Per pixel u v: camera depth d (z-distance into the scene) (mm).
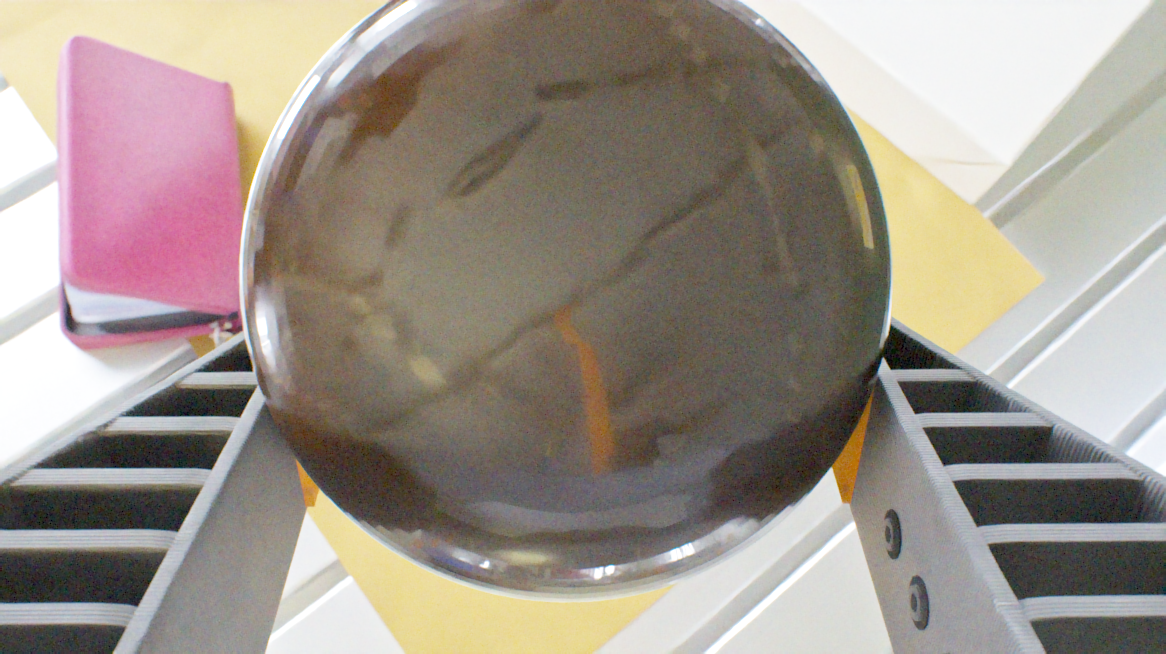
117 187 336
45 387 360
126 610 69
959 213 420
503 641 343
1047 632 69
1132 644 70
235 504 83
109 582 76
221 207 366
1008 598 69
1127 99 450
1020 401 92
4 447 351
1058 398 394
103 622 68
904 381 96
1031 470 83
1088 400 395
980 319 403
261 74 414
